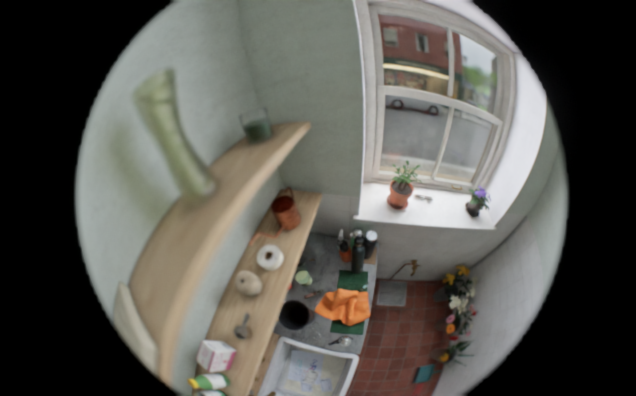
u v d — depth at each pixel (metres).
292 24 0.253
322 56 0.333
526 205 0.320
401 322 1.098
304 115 0.501
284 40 0.301
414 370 0.578
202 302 0.300
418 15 0.223
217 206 0.218
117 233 0.089
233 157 0.350
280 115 0.519
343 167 0.624
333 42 0.291
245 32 0.268
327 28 0.256
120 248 0.090
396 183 0.793
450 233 0.718
